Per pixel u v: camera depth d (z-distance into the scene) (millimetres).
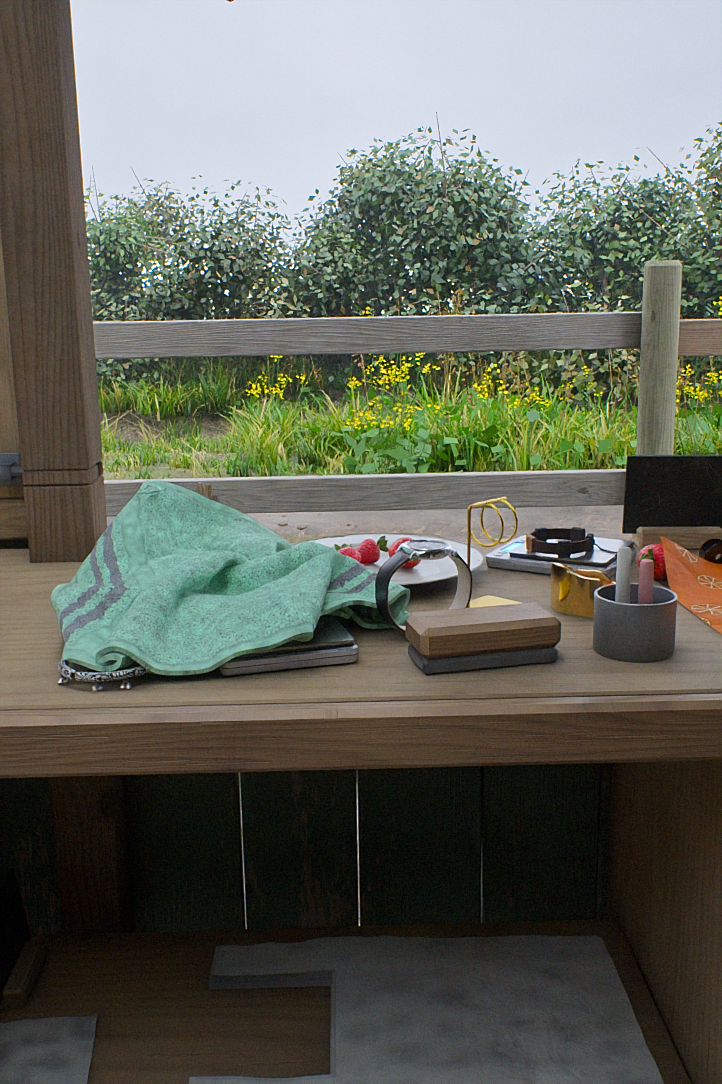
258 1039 1057
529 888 1299
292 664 801
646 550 1028
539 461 5889
